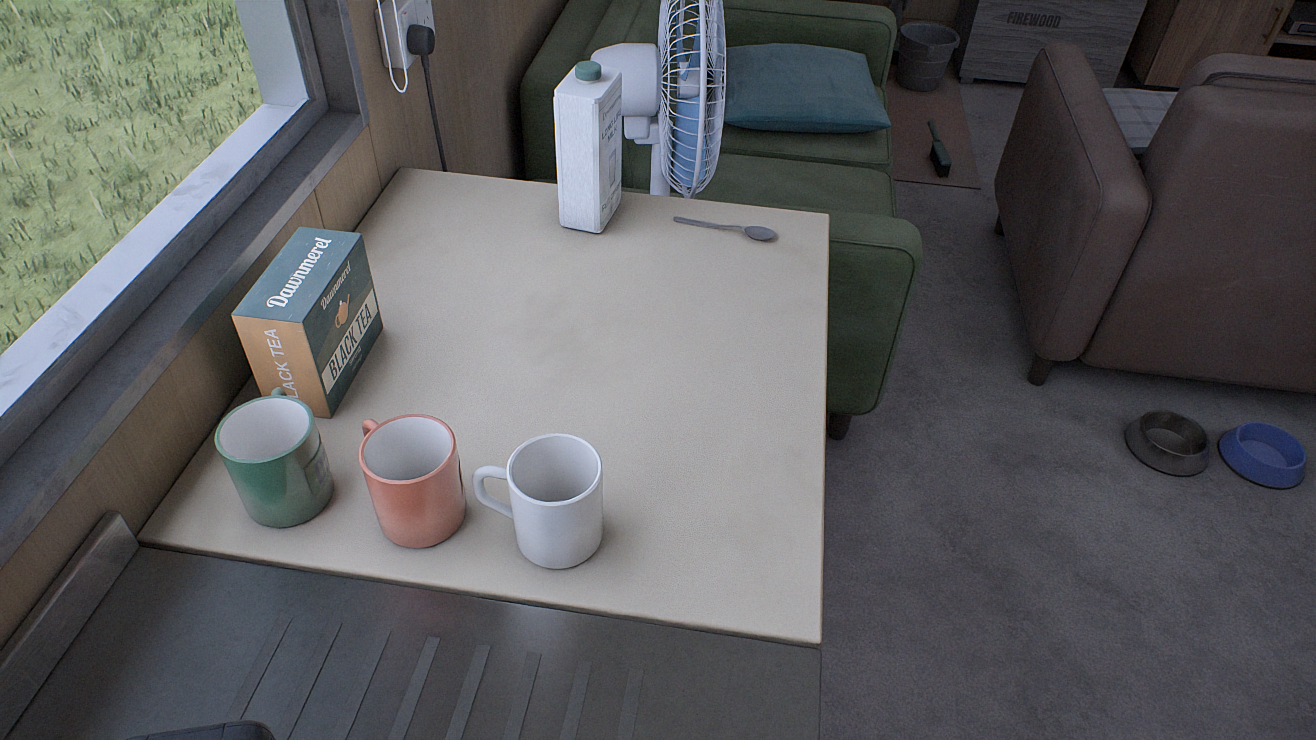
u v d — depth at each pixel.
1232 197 1.854
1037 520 2.000
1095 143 2.052
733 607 0.775
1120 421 2.240
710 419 0.941
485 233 1.176
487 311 1.058
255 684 0.707
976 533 1.968
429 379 0.970
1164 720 1.665
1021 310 2.556
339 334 0.916
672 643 0.748
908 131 3.311
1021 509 2.022
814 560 0.814
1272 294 1.986
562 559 0.784
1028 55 3.519
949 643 1.767
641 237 1.181
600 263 1.136
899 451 2.139
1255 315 2.030
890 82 3.611
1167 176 1.871
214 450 0.886
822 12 2.591
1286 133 1.753
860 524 1.975
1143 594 1.866
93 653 0.724
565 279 1.109
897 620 1.801
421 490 0.754
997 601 1.842
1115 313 2.098
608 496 0.860
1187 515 2.026
